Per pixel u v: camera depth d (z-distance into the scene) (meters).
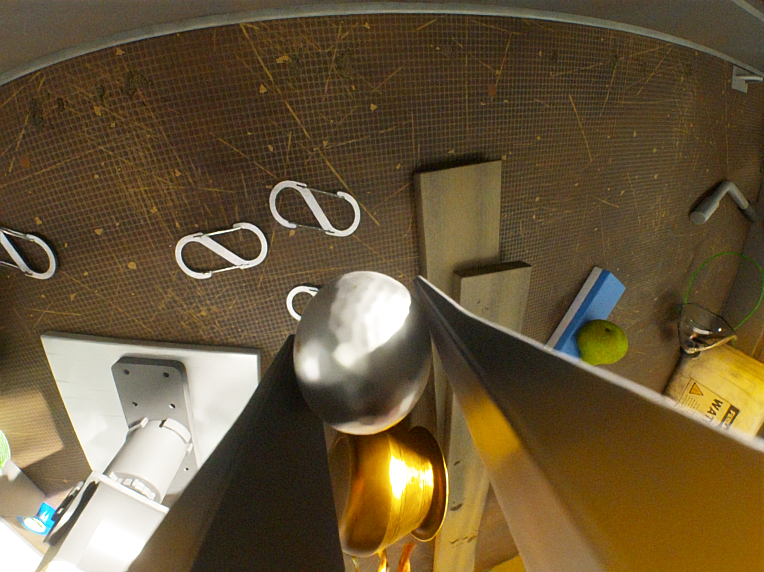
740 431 0.393
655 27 0.227
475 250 0.259
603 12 0.208
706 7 0.171
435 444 0.307
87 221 0.188
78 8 0.117
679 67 0.261
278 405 0.056
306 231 0.235
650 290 0.397
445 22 0.199
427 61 0.207
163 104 0.175
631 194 0.311
